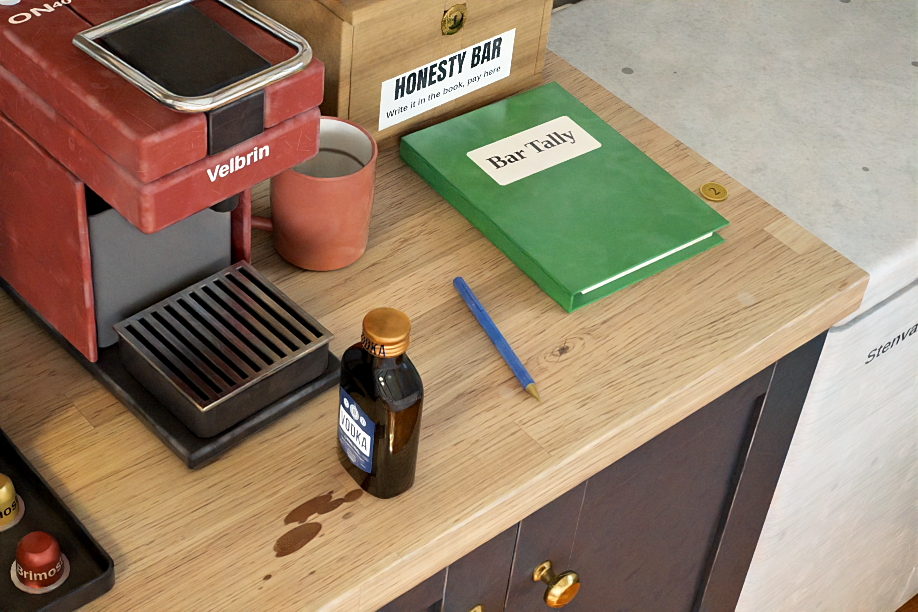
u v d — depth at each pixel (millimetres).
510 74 1475
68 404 1166
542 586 1319
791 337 1316
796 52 1721
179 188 1014
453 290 1292
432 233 1341
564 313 1284
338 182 1229
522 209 1339
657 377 1241
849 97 1668
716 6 1773
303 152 1082
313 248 1273
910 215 1532
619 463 1283
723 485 1481
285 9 1345
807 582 1870
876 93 1678
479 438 1178
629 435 1216
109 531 1086
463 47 1407
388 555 1092
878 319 1543
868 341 1559
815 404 1567
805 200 1535
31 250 1160
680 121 1610
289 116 1051
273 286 1193
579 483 1254
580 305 1288
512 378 1226
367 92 1356
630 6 1757
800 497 1685
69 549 1067
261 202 1350
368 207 1273
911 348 1651
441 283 1297
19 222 1154
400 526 1111
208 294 1202
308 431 1168
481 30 1411
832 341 1509
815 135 1613
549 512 1248
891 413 1726
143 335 1144
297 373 1154
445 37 1383
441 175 1364
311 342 1154
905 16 1794
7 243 1187
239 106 1012
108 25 1027
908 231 1514
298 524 1105
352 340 1240
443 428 1182
